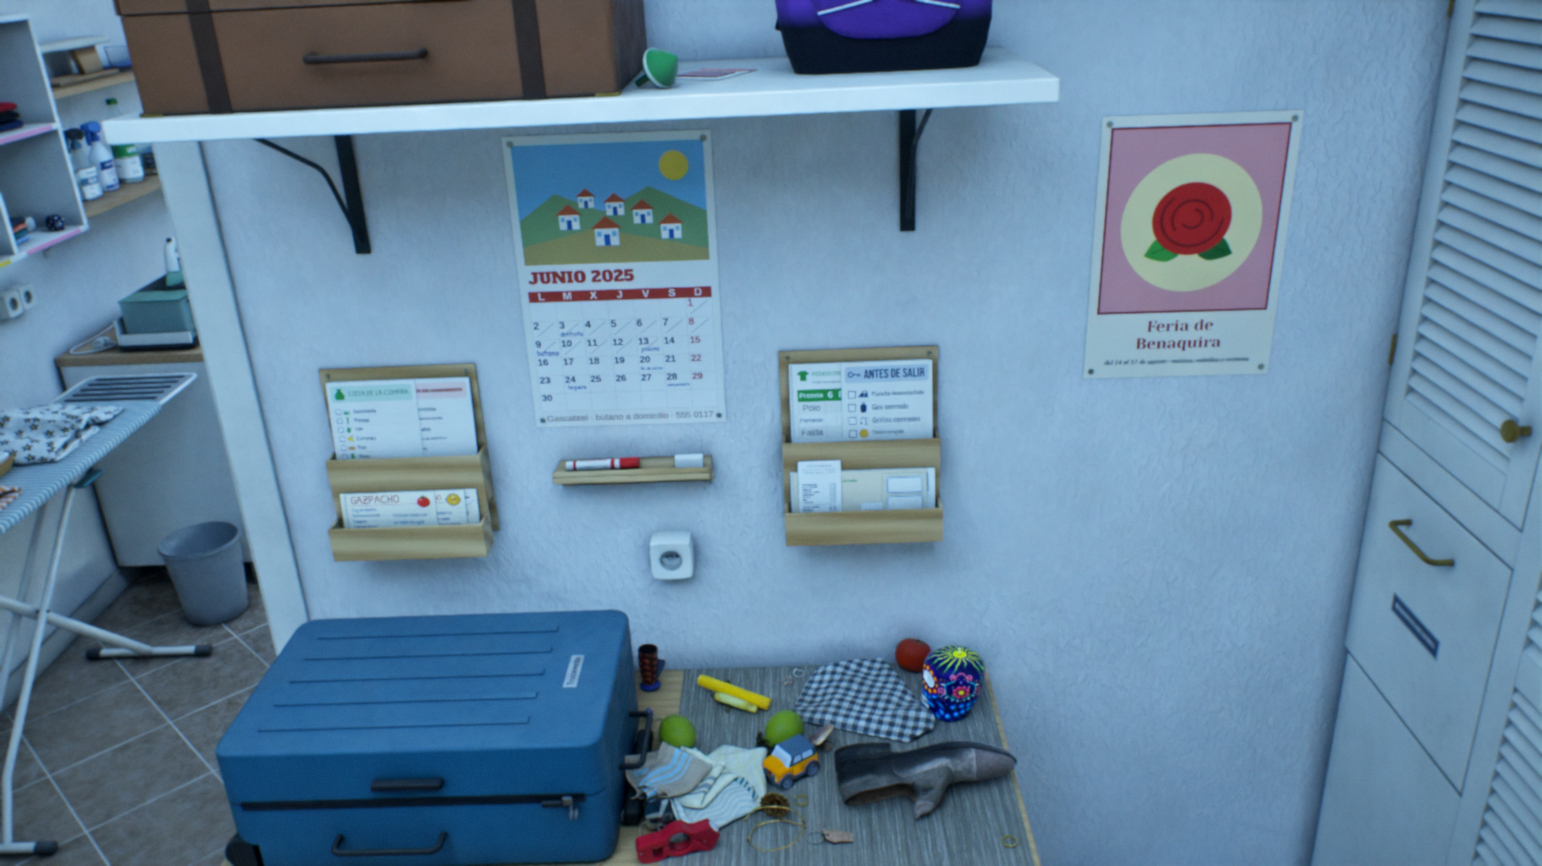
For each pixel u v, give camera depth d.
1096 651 2.174
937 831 1.764
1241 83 1.778
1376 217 1.855
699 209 1.862
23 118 3.397
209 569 3.822
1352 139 1.808
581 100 1.413
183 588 3.843
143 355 3.815
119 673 3.672
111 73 3.961
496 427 2.015
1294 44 1.756
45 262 3.805
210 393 3.865
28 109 3.387
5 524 2.801
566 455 2.033
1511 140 1.616
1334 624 2.145
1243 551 2.089
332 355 1.968
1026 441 2.012
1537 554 1.573
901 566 2.110
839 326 1.936
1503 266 1.629
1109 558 2.098
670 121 1.811
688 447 2.025
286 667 1.859
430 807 1.694
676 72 1.463
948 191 1.848
